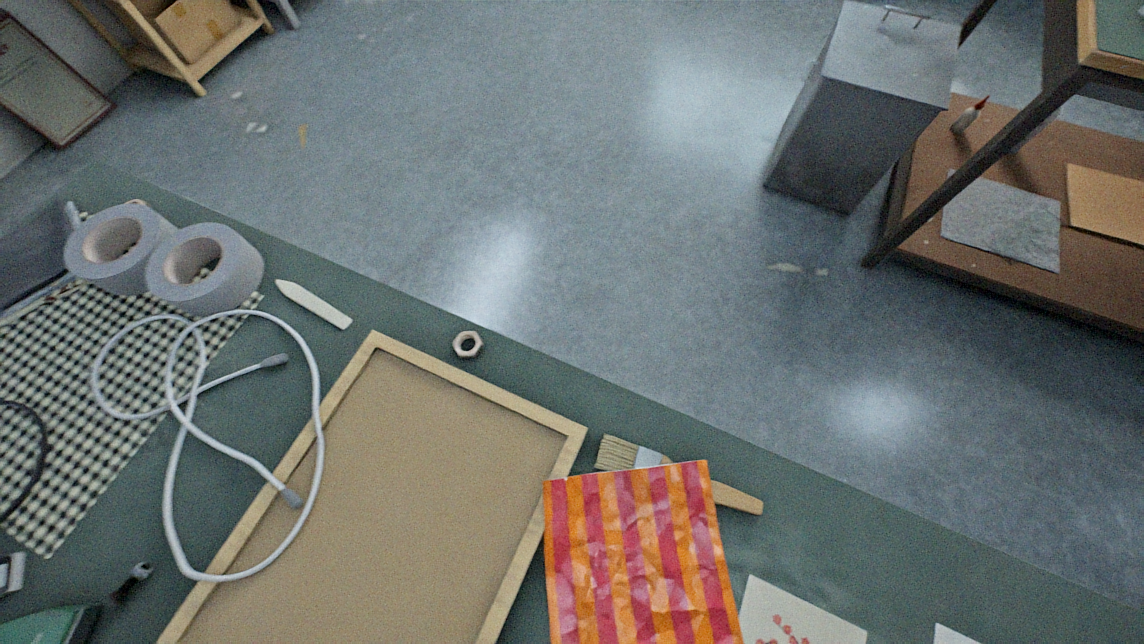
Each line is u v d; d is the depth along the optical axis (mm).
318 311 621
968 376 1463
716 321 1557
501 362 592
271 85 2086
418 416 548
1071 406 1418
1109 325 1410
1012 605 472
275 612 464
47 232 672
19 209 1801
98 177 734
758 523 507
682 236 1705
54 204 696
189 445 552
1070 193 1578
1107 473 1334
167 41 1951
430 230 1732
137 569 481
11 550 506
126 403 574
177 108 2030
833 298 1588
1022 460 1352
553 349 1521
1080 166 1642
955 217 1550
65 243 656
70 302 636
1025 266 1470
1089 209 1548
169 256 610
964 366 1477
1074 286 1437
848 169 1581
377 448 532
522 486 513
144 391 580
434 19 2274
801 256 1662
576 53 2151
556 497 501
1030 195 1585
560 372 585
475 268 1658
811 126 1507
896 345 1511
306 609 465
